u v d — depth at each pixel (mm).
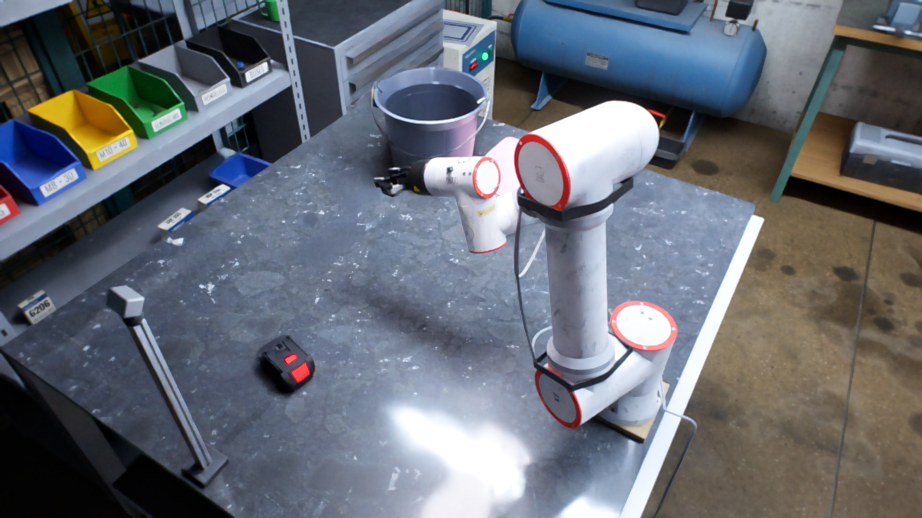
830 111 3376
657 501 1962
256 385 1320
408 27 2343
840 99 3319
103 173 1546
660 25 3100
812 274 2709
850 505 1962
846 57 3194
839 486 2007
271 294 1512
